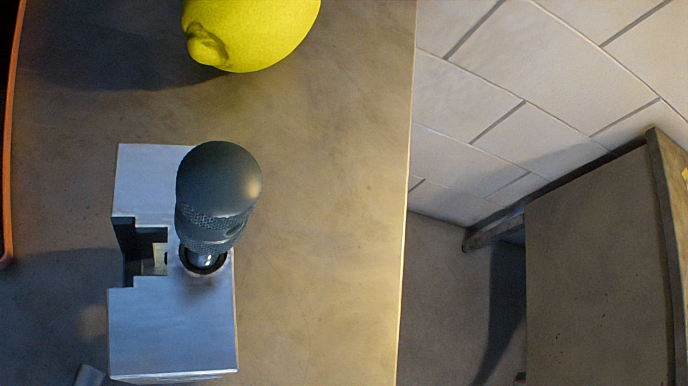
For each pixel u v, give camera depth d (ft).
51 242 0.600
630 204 2.833
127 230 0.411
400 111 0.962
